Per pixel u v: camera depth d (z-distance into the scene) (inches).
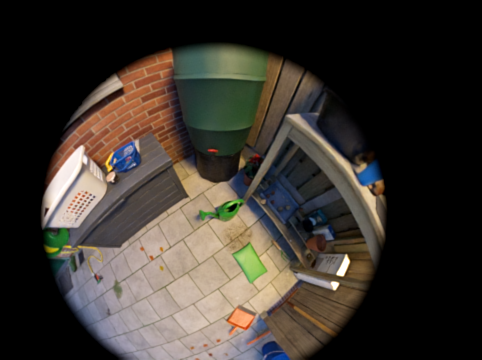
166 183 29.73
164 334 27.56
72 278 30.72
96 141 18.00
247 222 41.39
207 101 14.68
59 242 17.52
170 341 26.57
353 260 17.43
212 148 27.88
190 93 13.65
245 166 37.09
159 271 36.07
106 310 28.28
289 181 35.07
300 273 30.96
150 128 27.55
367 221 6.64
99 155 21.88
